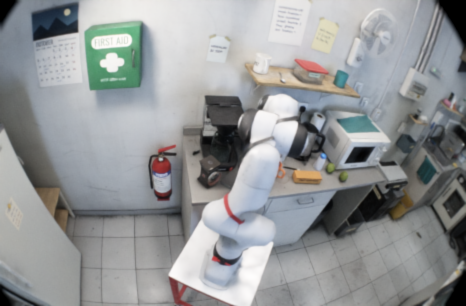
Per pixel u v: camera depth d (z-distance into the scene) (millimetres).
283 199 1343
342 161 1415
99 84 999
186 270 948
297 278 1772
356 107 1640
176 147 1562
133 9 886
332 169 1407
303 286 1717
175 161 1650
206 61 1183
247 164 649
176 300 1292
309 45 1213
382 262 1922
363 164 1512
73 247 1399
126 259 1665
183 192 1695
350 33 1176
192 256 1003
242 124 690
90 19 848
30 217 868
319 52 1255
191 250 1025
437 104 1840
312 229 2169
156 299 1480
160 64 1135
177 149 1577
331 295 1658
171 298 1511
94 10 822
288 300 1615
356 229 2170
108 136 1368
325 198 1472
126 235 1823
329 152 1520
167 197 1674
